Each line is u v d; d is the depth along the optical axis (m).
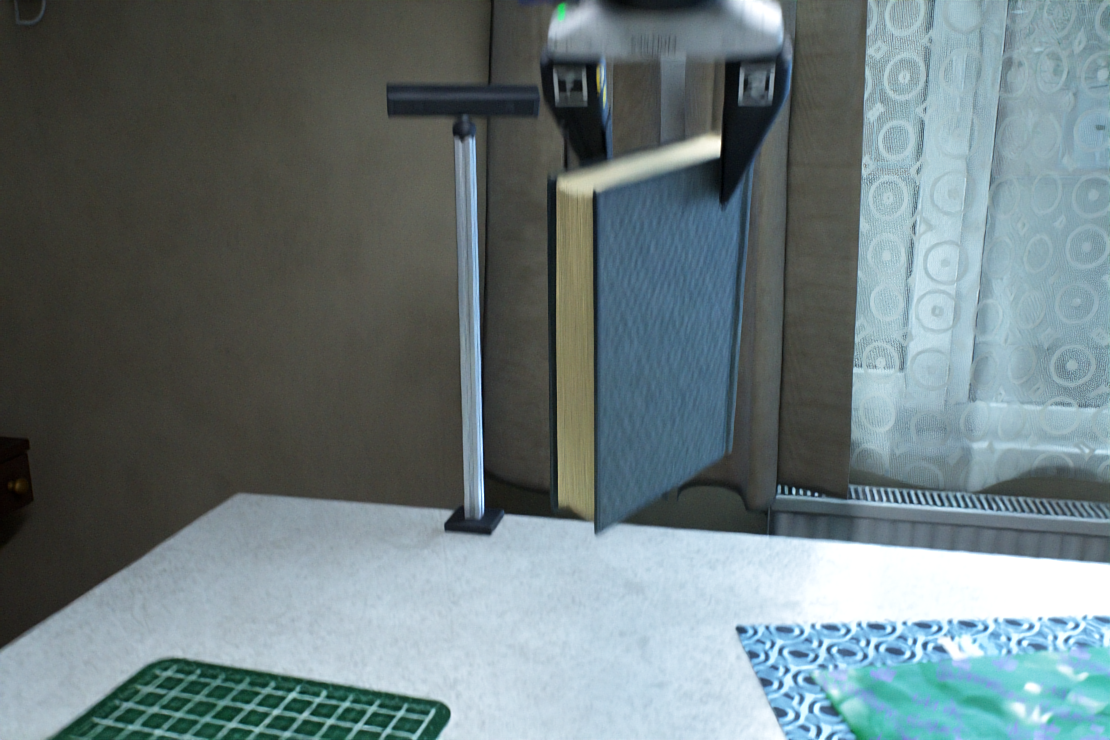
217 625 0.955
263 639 0.928
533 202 1.437
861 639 0.921
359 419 1.947
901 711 0.804
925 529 1.616
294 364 1.951
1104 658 0.884
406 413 1.921
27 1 1.897
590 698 0.828
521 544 1.141
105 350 2.045
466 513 1.188
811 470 1.522
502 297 1.504
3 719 0.803
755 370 1.399
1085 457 1.598
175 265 1.960
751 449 1.428
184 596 1.016
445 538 1.159
